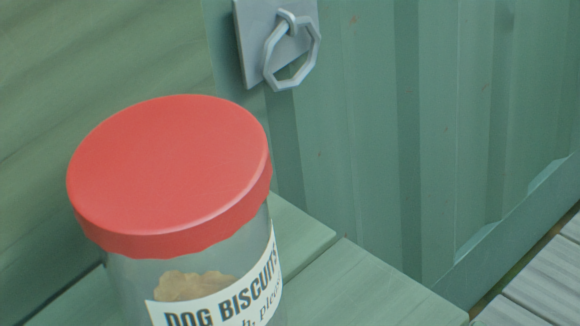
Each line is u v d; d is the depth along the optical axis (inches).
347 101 32.39
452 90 37.62
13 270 22.66
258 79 27.57
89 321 23.69
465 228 45.55
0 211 21.49
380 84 34.22
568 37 45.08
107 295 24.35
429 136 37.82
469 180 43.56
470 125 41.22
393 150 37.03
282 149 31.01
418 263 42.32
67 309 23.98
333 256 25.34
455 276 45.93
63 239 23.73
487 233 46.77
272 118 30.01
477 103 40.82
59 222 23.35
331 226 35.01
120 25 22.13
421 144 37.60
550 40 43.78
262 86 29.01
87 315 23.84
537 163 49.04
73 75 21.62
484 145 43.18
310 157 31.98
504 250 49.43
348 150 33.64
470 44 38.06
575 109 48.68
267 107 29.64
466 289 47.73
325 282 24.67
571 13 44.11
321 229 26.07
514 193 47.18
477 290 48.95
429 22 34.04
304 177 32.22
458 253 45.81
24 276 23.07
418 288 24.50
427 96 36.30
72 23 20.85
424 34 34.14
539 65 44.03
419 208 39.96
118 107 23.34
